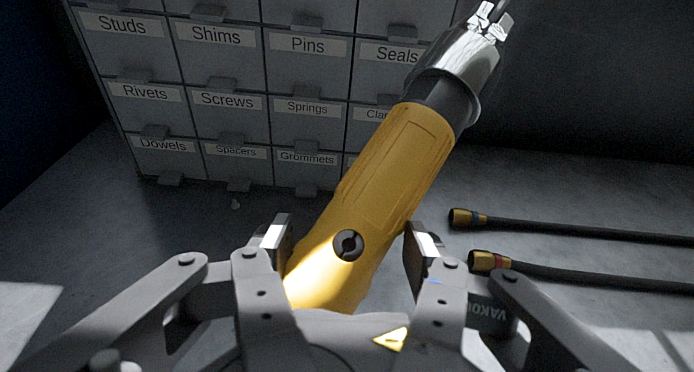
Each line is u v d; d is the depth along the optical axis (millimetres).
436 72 174
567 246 432
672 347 341
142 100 371
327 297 131
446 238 422
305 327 82
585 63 492
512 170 548
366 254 140
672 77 502
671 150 589
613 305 372
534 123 561
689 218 499
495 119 558
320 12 306
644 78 505
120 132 400
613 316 361
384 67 339
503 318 106
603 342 82
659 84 510
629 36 465
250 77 350
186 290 97
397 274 374
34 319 301
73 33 500
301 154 393
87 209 401
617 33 463
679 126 557
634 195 529
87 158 468
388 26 311
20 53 442
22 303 310
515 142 587
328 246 138
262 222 412
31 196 407
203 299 105
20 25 439
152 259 358
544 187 522
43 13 469
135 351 80
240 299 81
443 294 89
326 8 304
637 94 522
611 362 76
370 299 348
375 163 154
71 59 527
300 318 85
